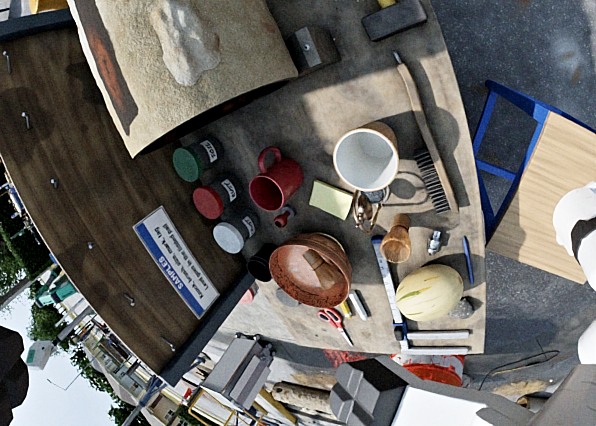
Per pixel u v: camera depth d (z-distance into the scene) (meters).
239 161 0.652
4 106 0.302
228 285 0.772
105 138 0.512
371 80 0.441
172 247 0.636
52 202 0.396
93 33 0.229
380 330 0.778
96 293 0.448
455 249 0.540
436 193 0.472
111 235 0.503
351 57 0.433
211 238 0.750
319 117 0.516
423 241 0.564
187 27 0.230
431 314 0.504
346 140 0.437
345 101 0.480
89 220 0.463
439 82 0.396
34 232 1.701
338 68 0.452
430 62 0.385
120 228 0.525
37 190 0.369
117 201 0.527
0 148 0.300
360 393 0.055
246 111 0.572
